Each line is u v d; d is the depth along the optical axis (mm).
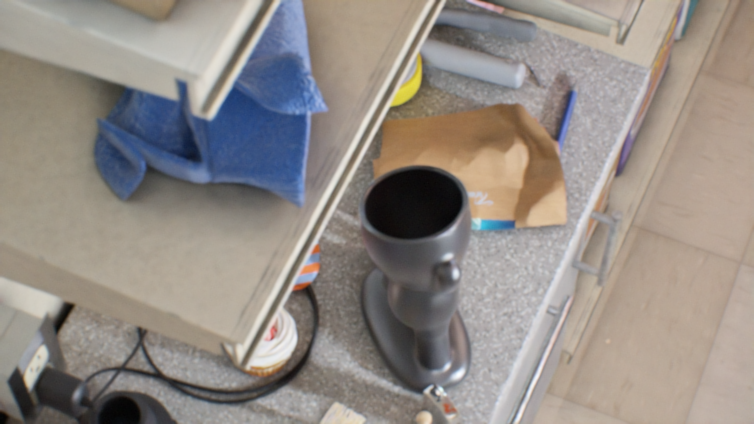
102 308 1184
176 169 1150
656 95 2734
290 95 1124
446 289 1547
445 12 1861
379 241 1528
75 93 1214
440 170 1570
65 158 1190
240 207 1173
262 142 1148
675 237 2790
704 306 2735
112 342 1719
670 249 2780
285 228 1165
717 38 2963
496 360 1711
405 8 1246
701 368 2687
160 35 875
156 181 1182
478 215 1764
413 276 1546
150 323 1169
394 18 1242
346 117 1205
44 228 1165
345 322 1730
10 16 901
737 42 2959
